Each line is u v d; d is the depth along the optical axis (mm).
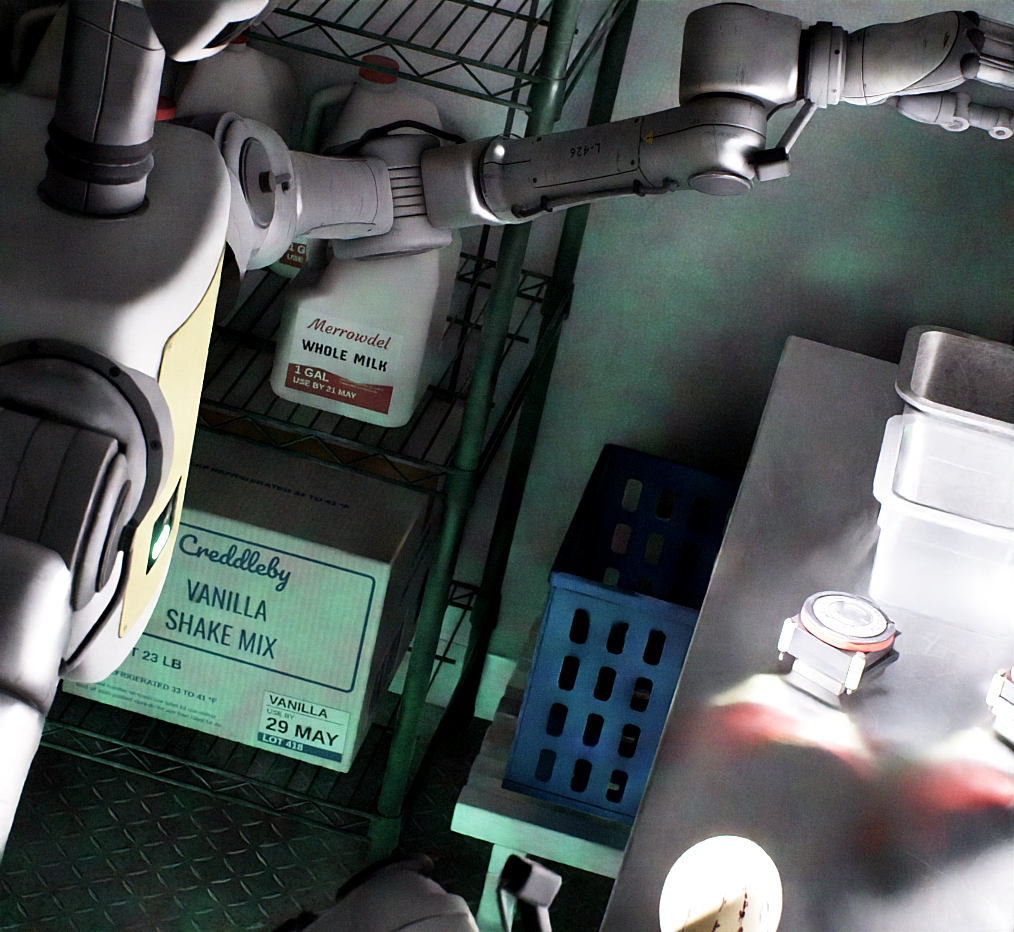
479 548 3383
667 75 3072
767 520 2237
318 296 2711
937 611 2159
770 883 1654
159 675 2967
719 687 1993
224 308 1885
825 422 2421
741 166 2084
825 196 3093
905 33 2076
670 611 2830
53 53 2979
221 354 3195
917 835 1875
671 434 3261
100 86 1632
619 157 2139
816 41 2082
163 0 1536
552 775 2951
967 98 2100
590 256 3186
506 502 3293
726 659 2030
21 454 1474
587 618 3225
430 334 2742
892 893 1809
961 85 3006
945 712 2026
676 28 3047
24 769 1464
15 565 1450
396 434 3107
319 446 3044
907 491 2310
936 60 2050
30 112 1784
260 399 3116
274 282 3288
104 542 1486
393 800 2906
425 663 2825
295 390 2760
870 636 2010
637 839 1805
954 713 2027
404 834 3232
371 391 2742
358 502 2951
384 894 1292
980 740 2001
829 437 2396
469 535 3379
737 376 3211
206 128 1895
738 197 3116
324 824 2937
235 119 1930
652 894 1755
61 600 1465
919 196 3070
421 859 1320
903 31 2078
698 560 3161
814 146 3071
